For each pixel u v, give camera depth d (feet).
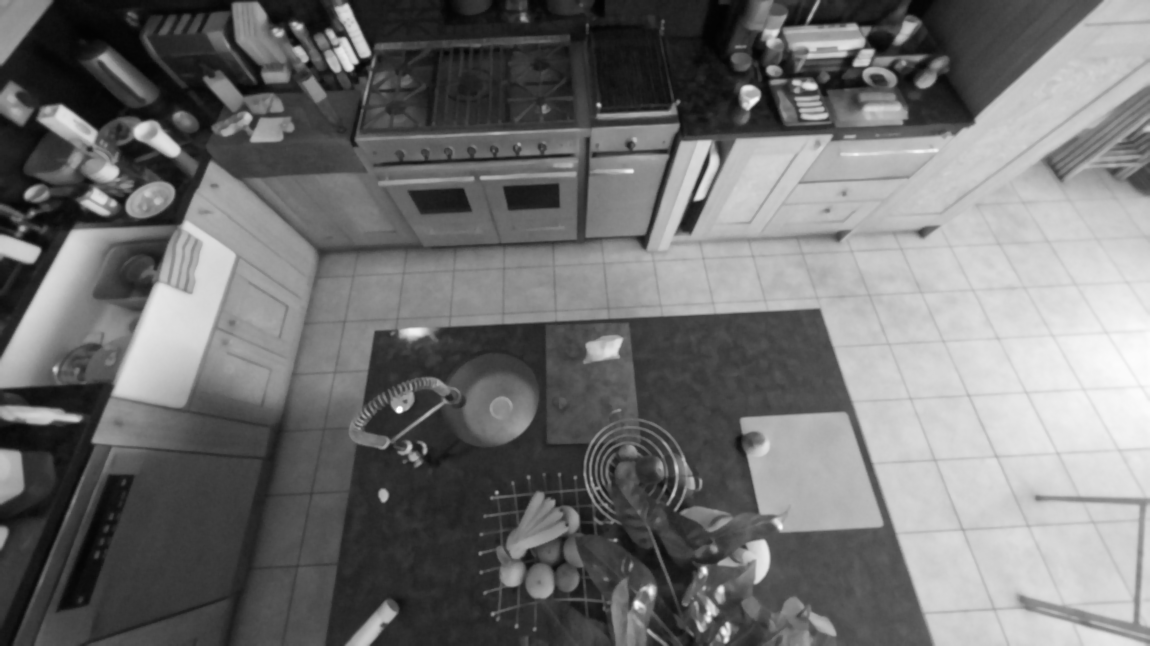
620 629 1.516
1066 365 7.043
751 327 4.190
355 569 3.355
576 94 5.654
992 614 5.611
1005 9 4.944
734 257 8.040
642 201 6.921
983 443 6.535
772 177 6.273
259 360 6.171
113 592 4.078
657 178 6.410
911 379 6.982
